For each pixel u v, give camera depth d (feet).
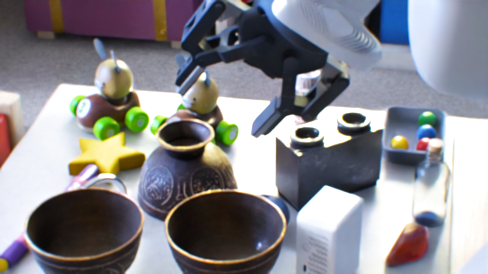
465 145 4.095
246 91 8.008
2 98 4.321
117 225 3.494
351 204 3.341
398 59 8.226
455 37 1.308
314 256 3.337
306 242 3.328
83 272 3.197
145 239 3.687
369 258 3.573
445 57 1.332
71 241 3.496
